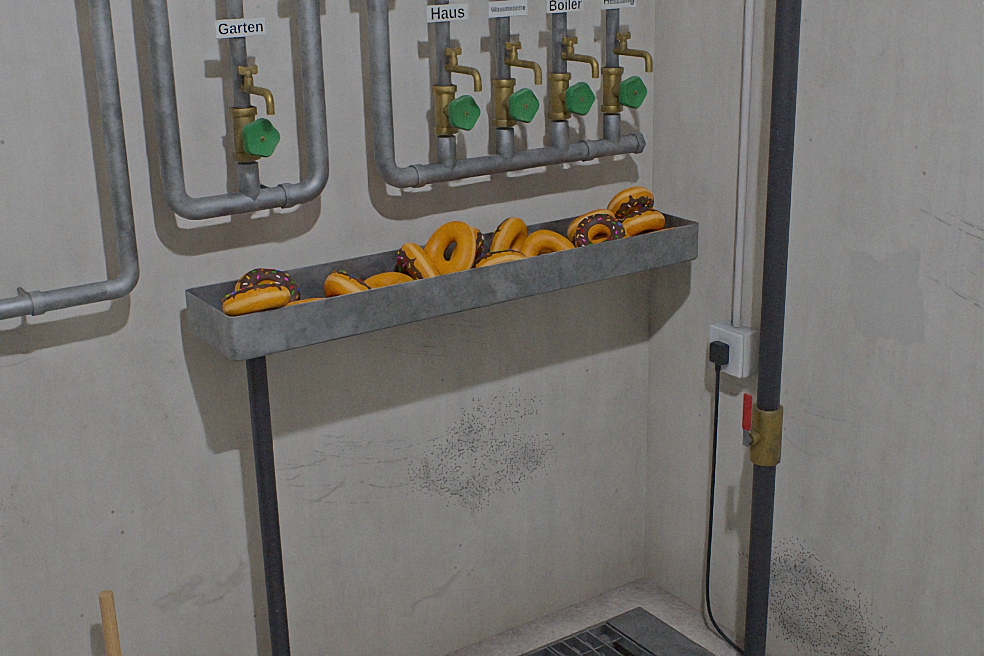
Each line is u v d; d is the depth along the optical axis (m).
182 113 1.926
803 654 2.409
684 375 2.542
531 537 2.567
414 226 2.217
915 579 2.140
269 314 1.828
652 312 2.587
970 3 1.838
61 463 1.956
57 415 1.933
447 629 2.500
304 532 2.247
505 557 2.540
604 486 2.649
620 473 2.667
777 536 2.406
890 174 2.019
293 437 2.185
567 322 2.476
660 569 2.735
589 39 2.332
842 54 2.052
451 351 2.332
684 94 2.381
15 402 1.891
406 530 2.378
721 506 2.525
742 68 2.244
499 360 2.402
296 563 2.254
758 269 2.309
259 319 1.821
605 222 2.217
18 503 1.933
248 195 1.910
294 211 2.076
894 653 2.213
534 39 2.262
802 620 2.393
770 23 2.168
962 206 1.918
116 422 1.991
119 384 1.978
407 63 2.126
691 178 2.411
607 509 2.672
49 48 1.790
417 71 2.141
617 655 2.511
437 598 2.464
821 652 2.367
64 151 1.839
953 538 2.056
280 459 2.181
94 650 2.069
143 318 1.973
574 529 2.631
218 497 2.130
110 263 1.921
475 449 2.424
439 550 2.436
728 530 2.522
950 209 1.937
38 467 1.937
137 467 2.031
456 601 2.495
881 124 2.015
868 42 2.004
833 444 2.238
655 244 2.229
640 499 2.722
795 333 2.263
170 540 2.099
